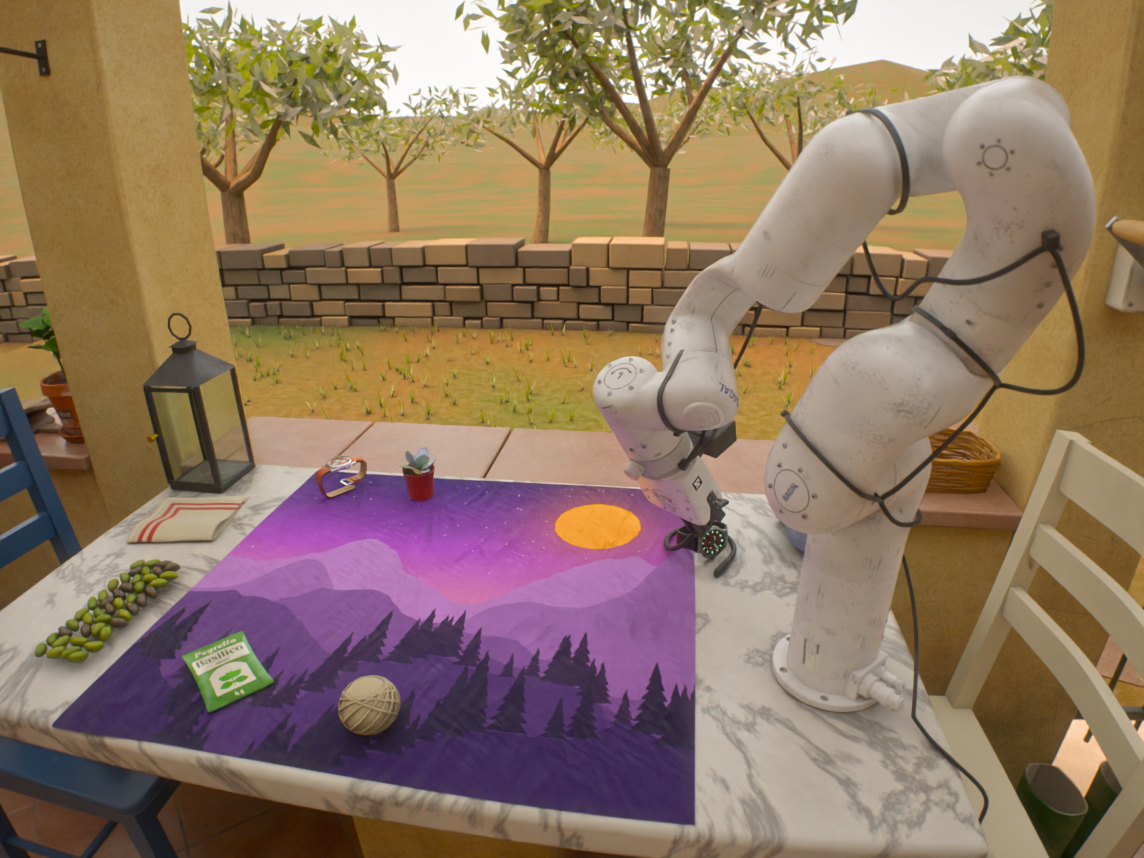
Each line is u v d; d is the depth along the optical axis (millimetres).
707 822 564
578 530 1019
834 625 655
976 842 529
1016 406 1135
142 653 759
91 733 642
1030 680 1217
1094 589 789
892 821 555
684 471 779
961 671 1043
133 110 1098
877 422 483
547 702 699
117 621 782
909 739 638
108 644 772
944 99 512
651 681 725
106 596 835
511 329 5214
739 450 1328
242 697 699
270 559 949
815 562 654
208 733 651
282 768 617
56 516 1200
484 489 1144
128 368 1235
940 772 599
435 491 1139
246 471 1207
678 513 849
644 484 848
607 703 697
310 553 964
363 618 828
